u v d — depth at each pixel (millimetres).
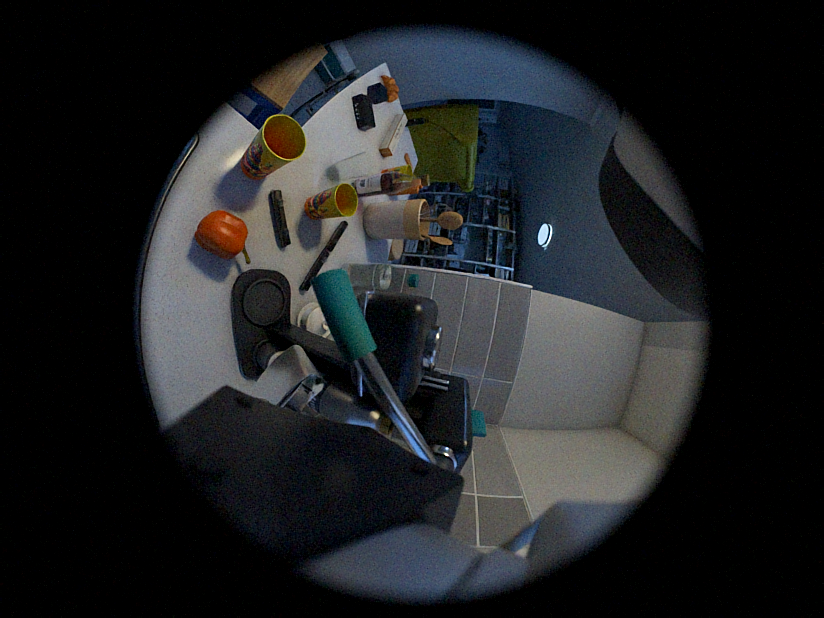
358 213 469
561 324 389
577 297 1020
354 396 177
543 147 1255
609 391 315
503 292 430
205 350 118
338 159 295
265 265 224
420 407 200
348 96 185
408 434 74
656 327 219
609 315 338
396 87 260
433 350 127
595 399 330
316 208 264
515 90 408
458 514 133
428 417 123
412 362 112
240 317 178
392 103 343
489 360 429
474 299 448
